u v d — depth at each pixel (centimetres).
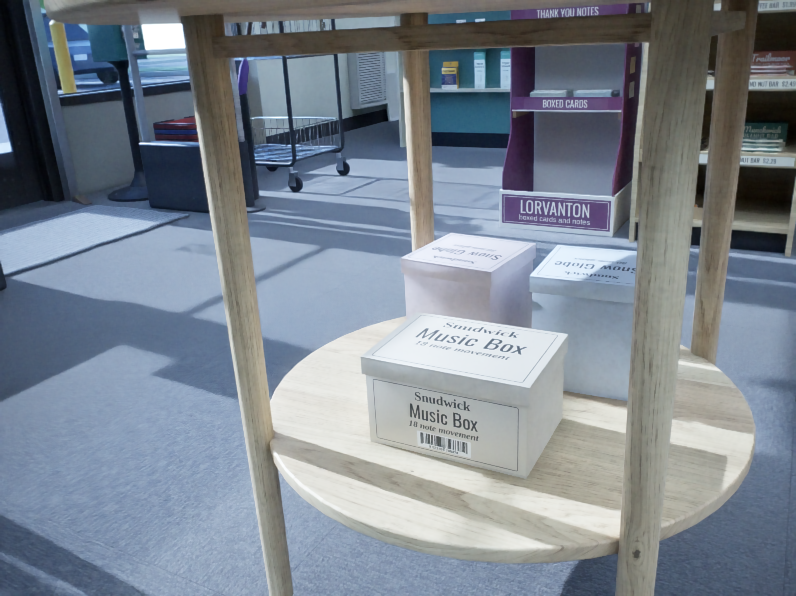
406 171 381.4
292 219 293.8
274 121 474.9
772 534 102.3
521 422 72.5
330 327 183.4
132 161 389.6
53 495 120.1
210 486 120.4
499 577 97.2
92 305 208.0
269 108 468.8
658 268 53.7
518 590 94.7
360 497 73.1
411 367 76.4
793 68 223.4
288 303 201.4
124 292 217.5
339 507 71.7
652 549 63.1
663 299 54.5
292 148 337.1
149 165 318.9
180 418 142.8
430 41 57.5
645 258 54.2
